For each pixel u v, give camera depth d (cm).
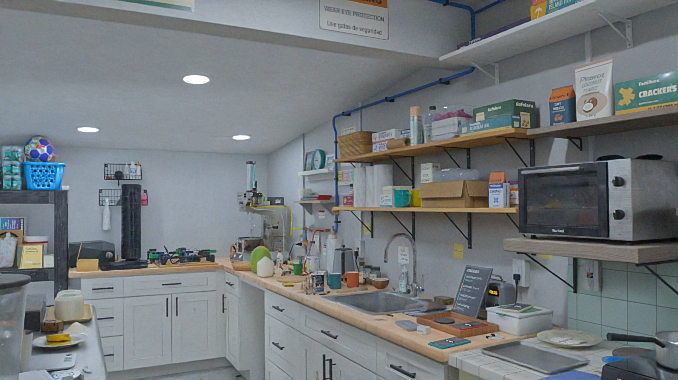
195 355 426.4
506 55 226.4
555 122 192.1
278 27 205.7
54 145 433.4
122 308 401.1
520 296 226.6
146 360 408.0
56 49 237.5
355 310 247.4
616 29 177.1
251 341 406.8
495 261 240.7
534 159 220.2
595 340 179.4
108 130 394.2
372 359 221.2
